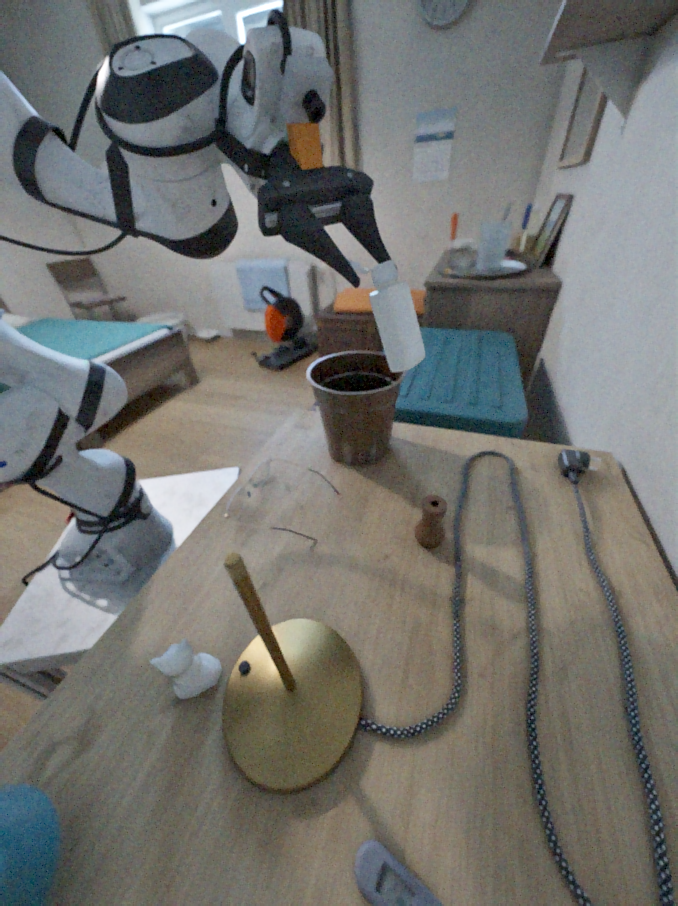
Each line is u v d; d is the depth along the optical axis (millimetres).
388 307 283
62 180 379
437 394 857
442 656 335
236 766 273
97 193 391
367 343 2425
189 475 884
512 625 354
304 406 2244
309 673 308
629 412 564
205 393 2498
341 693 300
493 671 322
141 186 349
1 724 921
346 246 2625
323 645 333
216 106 308
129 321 3918
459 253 1737
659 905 212
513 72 1814
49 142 370
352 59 1994
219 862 238
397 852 237
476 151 2049
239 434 2019
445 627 357
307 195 295
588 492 498
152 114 286
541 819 245
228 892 228
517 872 227
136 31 2156
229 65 277
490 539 442
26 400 458
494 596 380
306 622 356
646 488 484
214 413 2245
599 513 465
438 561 421
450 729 289
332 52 1909
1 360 463
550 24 1680
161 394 2532
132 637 369
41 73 2628
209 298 3348
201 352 3221
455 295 1250
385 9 1834
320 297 2947
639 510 491
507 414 762
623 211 726
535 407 1191
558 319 1088
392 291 280
